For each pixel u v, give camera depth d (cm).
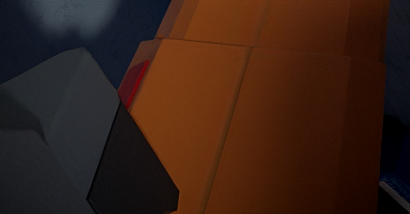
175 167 8.0
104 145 6.1
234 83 9.0
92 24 36.6
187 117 8.6
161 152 8.2
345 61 9.2
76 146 5.7
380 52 11.9
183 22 10.5
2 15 32.8
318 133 8.3
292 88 8.9
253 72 9.2
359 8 10.7
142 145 6.7
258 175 7.8
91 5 36.6
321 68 9.2
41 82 6.6
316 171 7.9
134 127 6.8
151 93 8.9
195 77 9.1
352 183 7.9
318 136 8.3
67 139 5.6
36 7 34.2
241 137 8.3
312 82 9.0
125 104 9.0
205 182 7.8
